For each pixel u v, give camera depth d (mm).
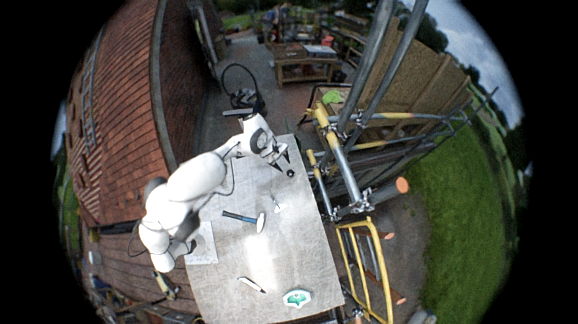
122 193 970
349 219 787
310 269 706
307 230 794
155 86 845
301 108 2305
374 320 481
